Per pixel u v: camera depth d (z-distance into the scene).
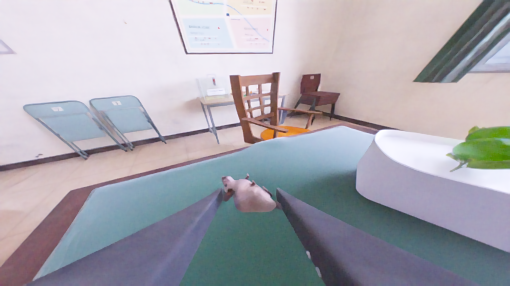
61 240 0.227
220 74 1.651
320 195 0.283
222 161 0.408
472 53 1.072
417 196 0.192
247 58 1.647
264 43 1.600
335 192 0.288
